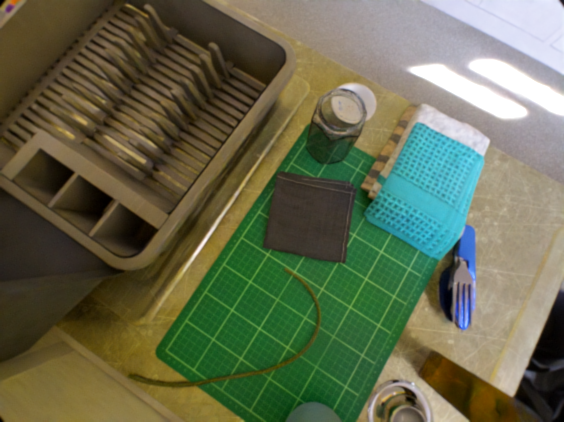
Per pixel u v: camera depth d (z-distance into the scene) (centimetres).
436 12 157.5
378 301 39.2
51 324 31.2
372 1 158.8
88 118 42.9
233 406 36.5
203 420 36.4
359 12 157.3
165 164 43.7
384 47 152.8
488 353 38.1
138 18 40.1
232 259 40.3
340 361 37.6
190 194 33.1
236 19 38.0
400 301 39.2
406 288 39.6
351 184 42.4
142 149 37.7
